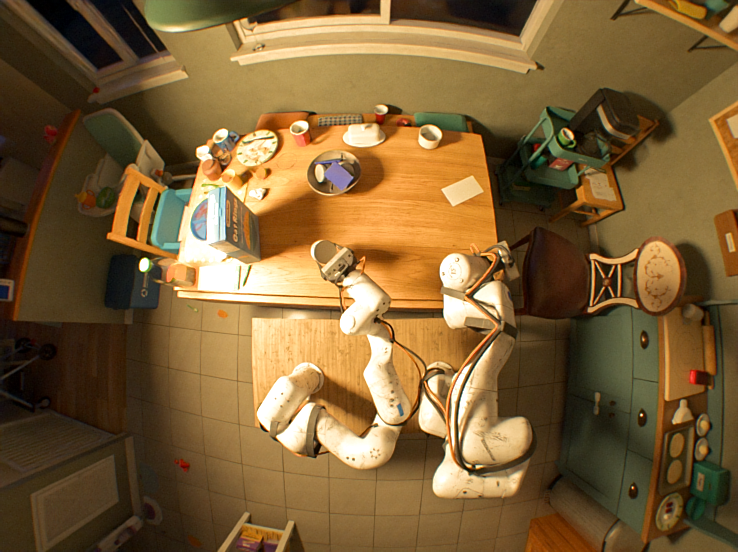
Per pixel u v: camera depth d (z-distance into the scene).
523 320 1.679
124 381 1.618
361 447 0.572
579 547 1.044
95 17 0.635
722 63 0.579
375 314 0.688
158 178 1.236
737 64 0.547
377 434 0.606
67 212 1.087
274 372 0.964
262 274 0.982
